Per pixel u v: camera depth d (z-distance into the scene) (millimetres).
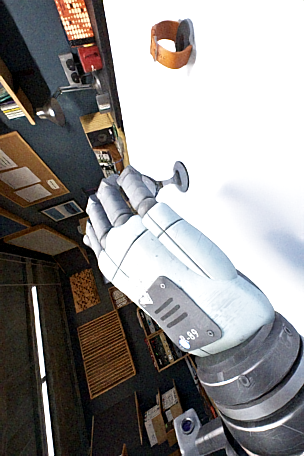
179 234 71
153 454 1985
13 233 1978
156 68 228
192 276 71
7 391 1721
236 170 161
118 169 1374
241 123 137
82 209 2243
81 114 1186
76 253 3473
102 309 3260
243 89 124
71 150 1408
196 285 69
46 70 910
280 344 56
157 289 75
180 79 189
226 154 166
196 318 67
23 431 1720
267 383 51
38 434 1823
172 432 1990
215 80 145
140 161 533
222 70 135
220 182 192
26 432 1744
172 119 240
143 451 2076
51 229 2349
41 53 847
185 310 70
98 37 589
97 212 110
